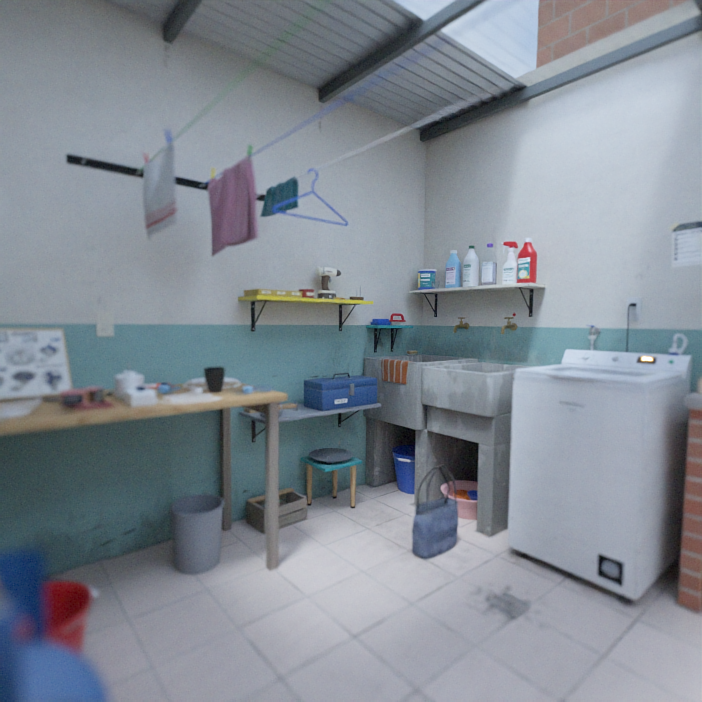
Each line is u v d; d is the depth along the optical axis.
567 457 1.951
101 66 1.988
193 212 2.280
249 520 2.483
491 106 2.822
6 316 1.828
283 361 2.665
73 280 1.968
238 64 2.384
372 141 3.001
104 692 0.731
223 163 2.364
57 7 1.875
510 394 2.410
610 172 2.374
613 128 2.355
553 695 1.363
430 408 2.655
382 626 1.665
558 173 2.584
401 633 1.628
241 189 1.912
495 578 1.985
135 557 2.133
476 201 3.012
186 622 1.677
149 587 1.894
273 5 1.999
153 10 2.037
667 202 2.183
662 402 1.821
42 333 1.886
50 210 1.901
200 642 1.573
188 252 2.276
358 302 2.718
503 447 2.397
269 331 2.594
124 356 2.116
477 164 2.996
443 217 3.228
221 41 2.250
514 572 2.035
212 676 1.423
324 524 2.499
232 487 2.504
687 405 1.736
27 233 1.856
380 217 3.086
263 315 2.564
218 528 2.051
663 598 1.852
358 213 2.961
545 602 1.818
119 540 2.149
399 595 1.855
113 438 2.106
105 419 1.538
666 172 2.182
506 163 2.833
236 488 2.520
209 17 2.066
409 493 2.952
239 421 2.508
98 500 2.081
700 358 2.105
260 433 2.596
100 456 2.076
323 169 2.765
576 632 1.642
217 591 1.871
